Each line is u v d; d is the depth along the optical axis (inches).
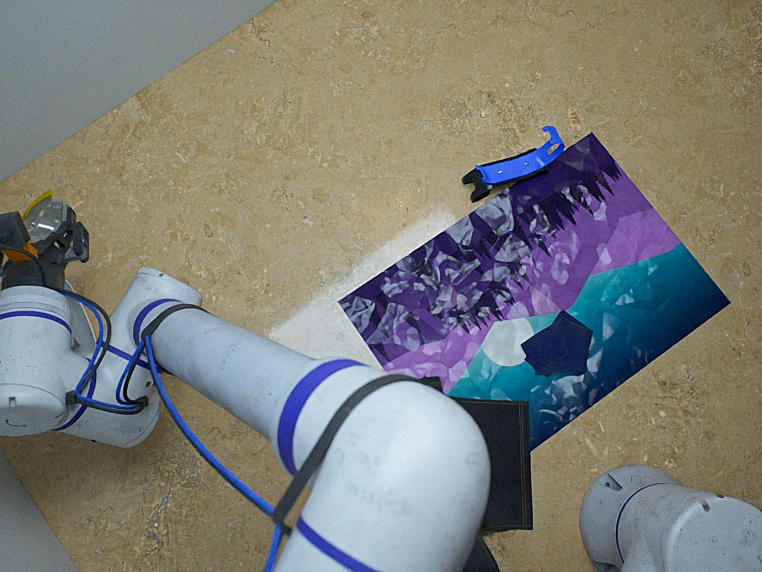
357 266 45.11
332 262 45.14
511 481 41.93
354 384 18.86
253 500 18.15
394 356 43.72
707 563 30.61
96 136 46.96
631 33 49.64
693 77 48.89
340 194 46.29
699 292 45.10
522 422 42.79
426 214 46.06
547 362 43.57
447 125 47.64
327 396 18.89
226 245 45.29
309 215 45.89
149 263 44.90
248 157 46.80
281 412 19.90
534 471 42.21
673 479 40.53
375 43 49.07
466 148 47.26
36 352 29.75
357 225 45.78
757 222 46.36
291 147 47.03
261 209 45.93
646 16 50.00
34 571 36.49
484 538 41.22
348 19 49.49
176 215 45.72
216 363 24.97
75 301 43.09
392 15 49.64
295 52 48.78
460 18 49.68
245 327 44.01
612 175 46.96
